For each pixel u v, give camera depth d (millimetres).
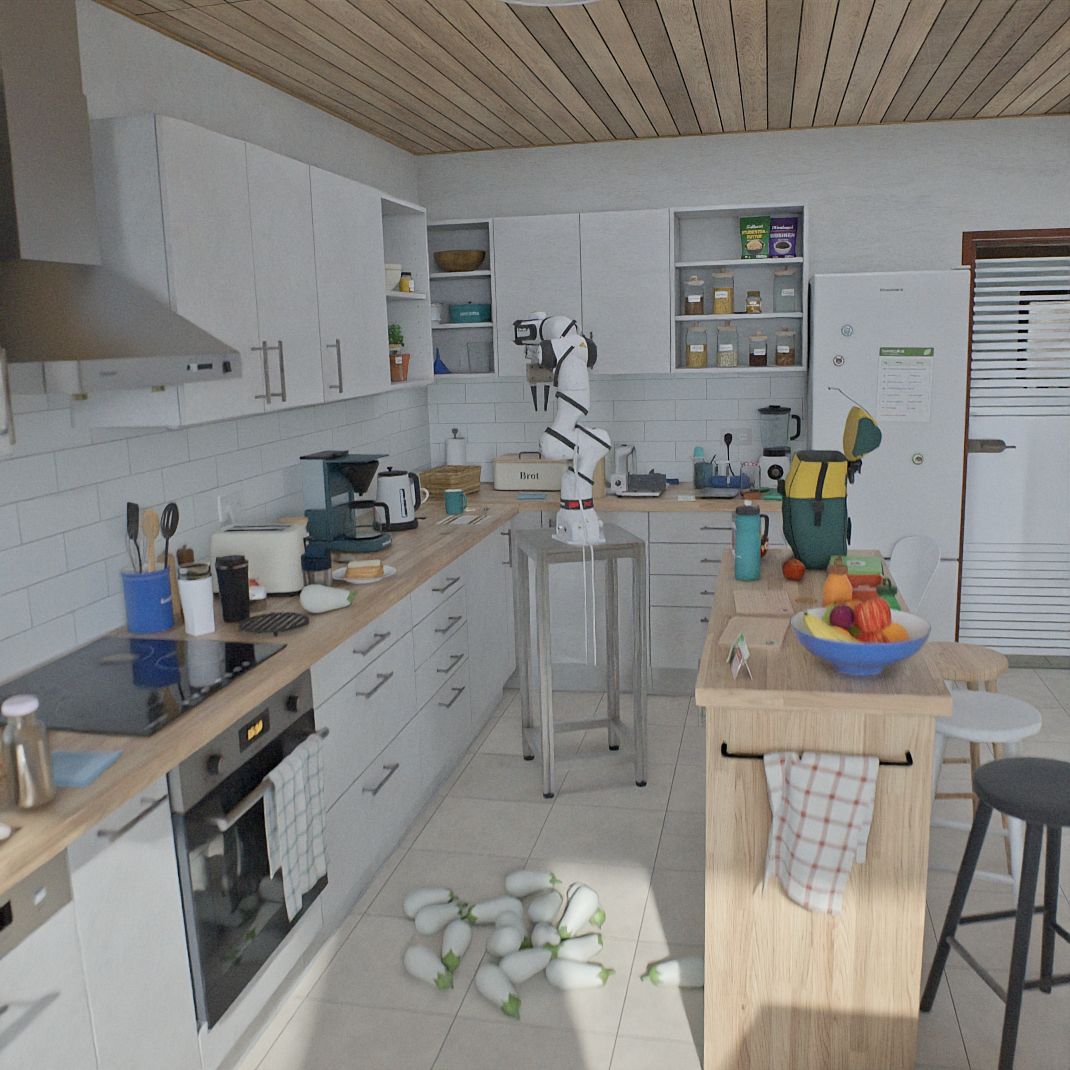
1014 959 2124
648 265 4553
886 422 4160
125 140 2352
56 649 2478
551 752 3662
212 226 2552
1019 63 3510
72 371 1823
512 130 4500
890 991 2130
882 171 4576
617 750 4106
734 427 4933
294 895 2262
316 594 2761
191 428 3063
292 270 2991
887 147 4552
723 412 4931
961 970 2609
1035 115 4378
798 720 2061
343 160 4153
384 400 4638
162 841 1929
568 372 3587
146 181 2360
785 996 2183
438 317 4903
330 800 2688
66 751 1861
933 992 2431
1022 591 4804
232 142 2639
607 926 2877
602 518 4561
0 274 1979
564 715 4505
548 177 4895
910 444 4156
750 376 4871
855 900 2108
